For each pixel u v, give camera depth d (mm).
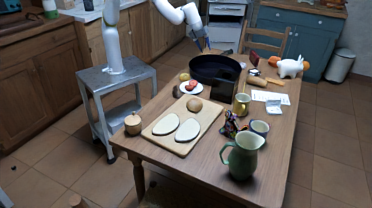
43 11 1965
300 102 2644
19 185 1662
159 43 3181
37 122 1959
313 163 1945
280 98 1344
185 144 998
